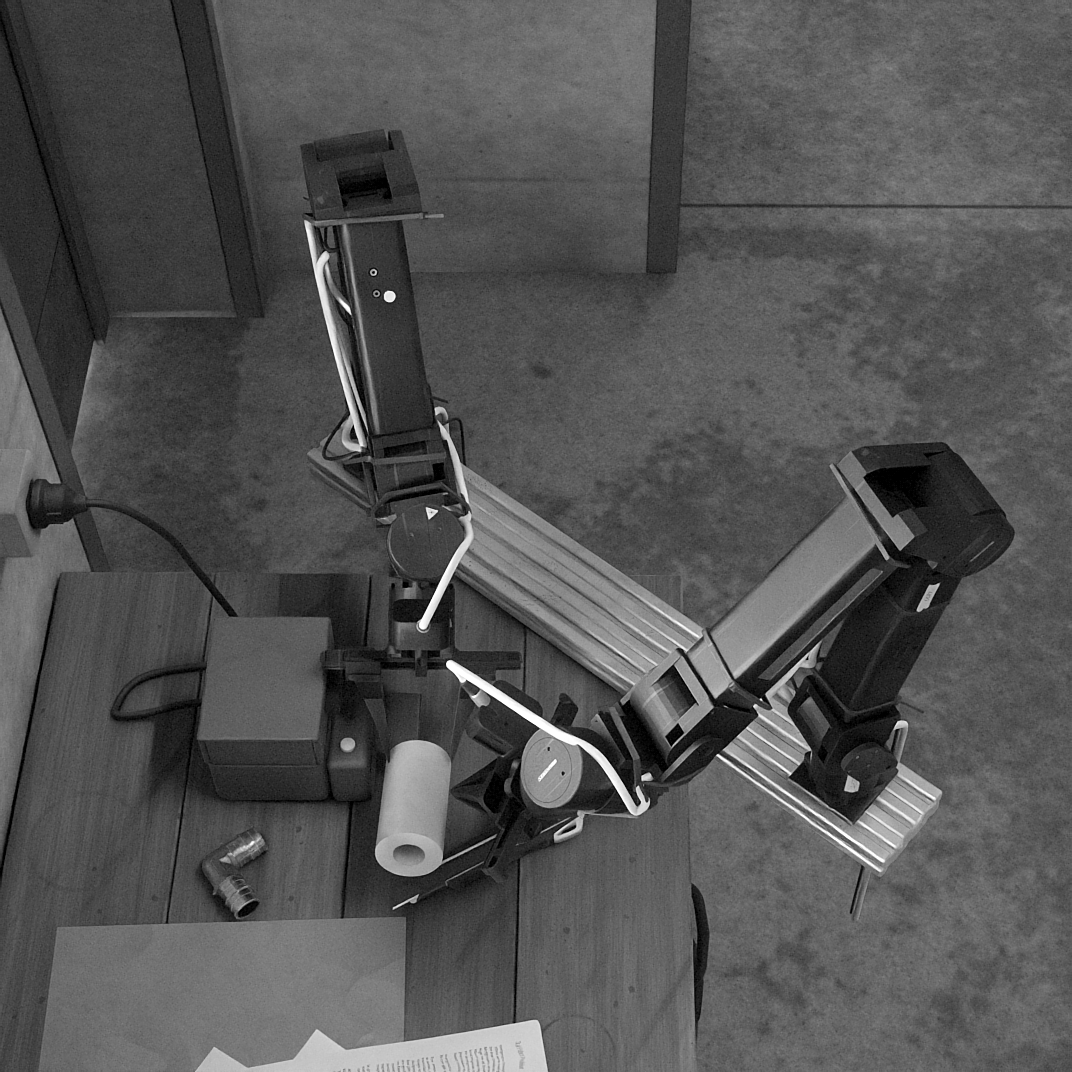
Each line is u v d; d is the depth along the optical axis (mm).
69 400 2937
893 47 3500
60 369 2885
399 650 1675
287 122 2933
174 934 1692
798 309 3135
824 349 3085
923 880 2552
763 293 3155
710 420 3002
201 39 2679
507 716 1530
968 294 3152
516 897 1712
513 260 3164
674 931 1691
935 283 3166
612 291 3159
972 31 3524
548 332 3108
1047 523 2886
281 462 2959
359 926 1695
